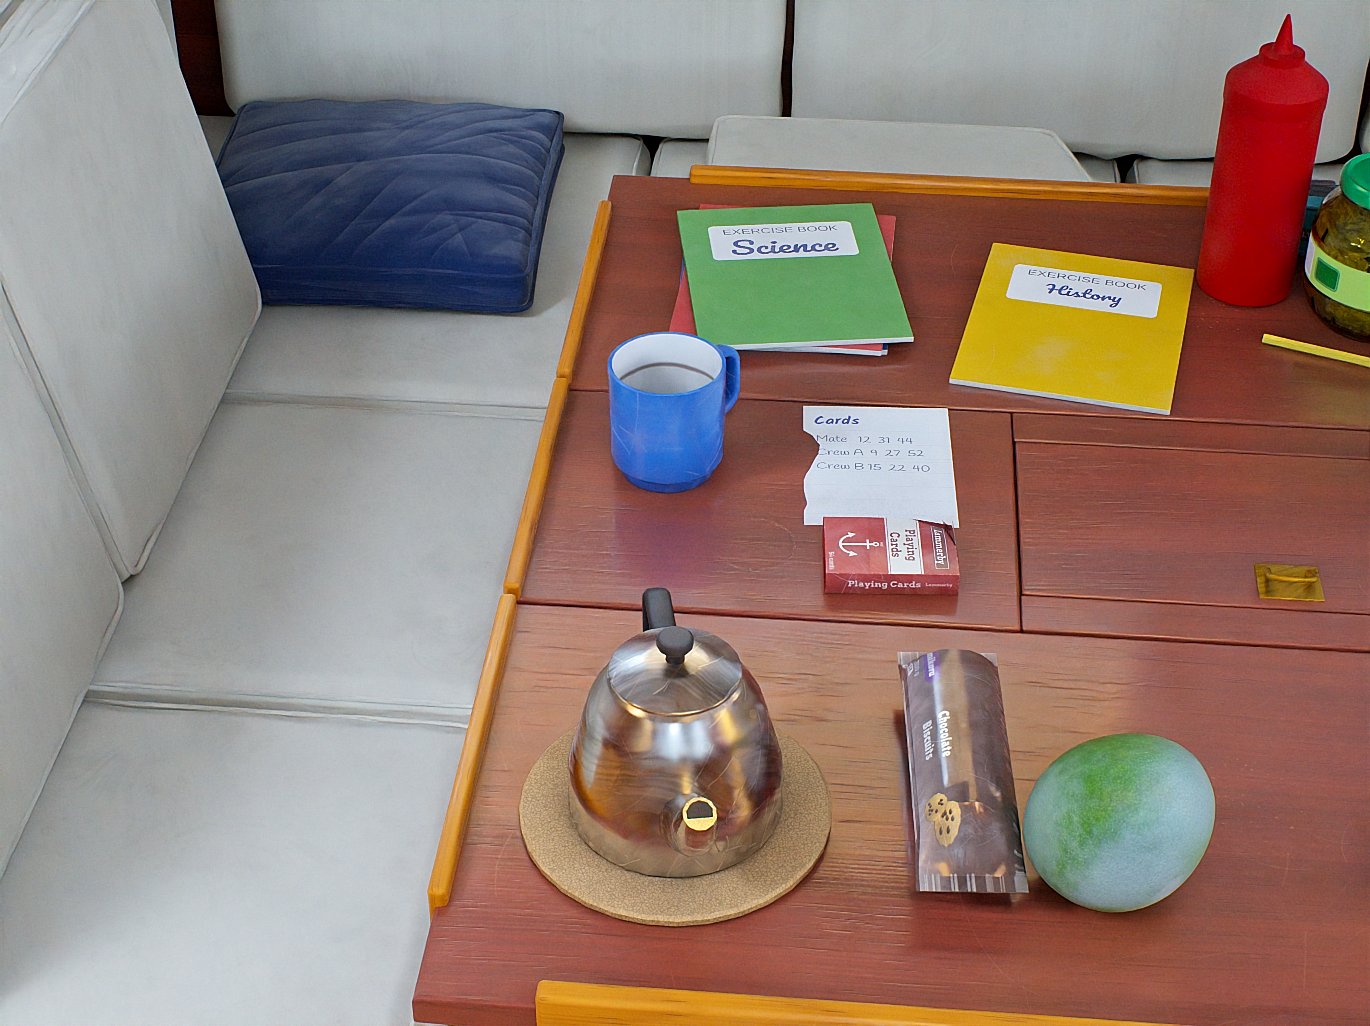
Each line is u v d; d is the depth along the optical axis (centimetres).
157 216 205.6
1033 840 128.3
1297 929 129.5
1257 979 126.5
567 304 237.7
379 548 203.5
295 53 260.6
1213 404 172.8
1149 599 153.7
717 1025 123.8
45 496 178.7
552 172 253.8
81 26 196.7
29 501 175.8
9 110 182.4
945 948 128.4
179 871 171.2
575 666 148.1
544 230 249.9
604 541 159.0
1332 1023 123.9
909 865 133.6
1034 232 194.4
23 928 166.3
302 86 263.2
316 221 234.5
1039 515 161.4
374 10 256.1
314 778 179.3
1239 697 145.6
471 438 217.5
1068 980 126.5
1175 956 127.9
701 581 155.3
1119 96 253.8
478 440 217.2
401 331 233.0
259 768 180.4
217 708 187.5
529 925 129.9
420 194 237.1
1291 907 130.9
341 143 244.8
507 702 145.3
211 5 268.2
